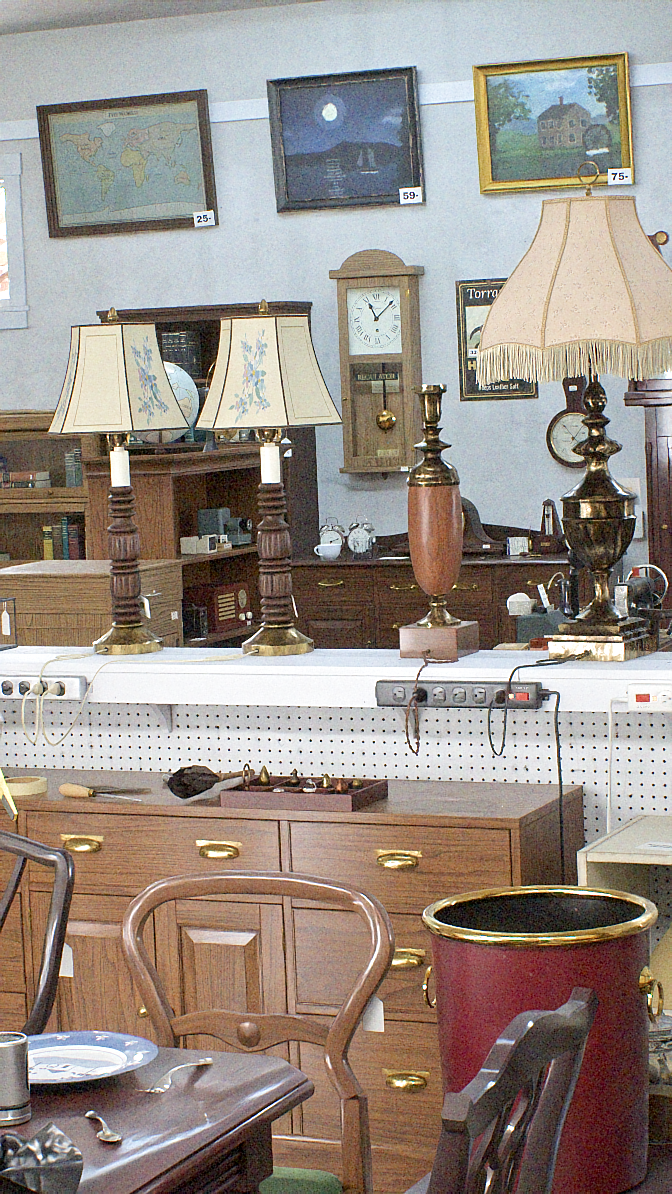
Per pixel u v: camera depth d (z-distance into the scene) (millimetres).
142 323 5746
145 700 5595
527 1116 2847
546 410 10837
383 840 5150
